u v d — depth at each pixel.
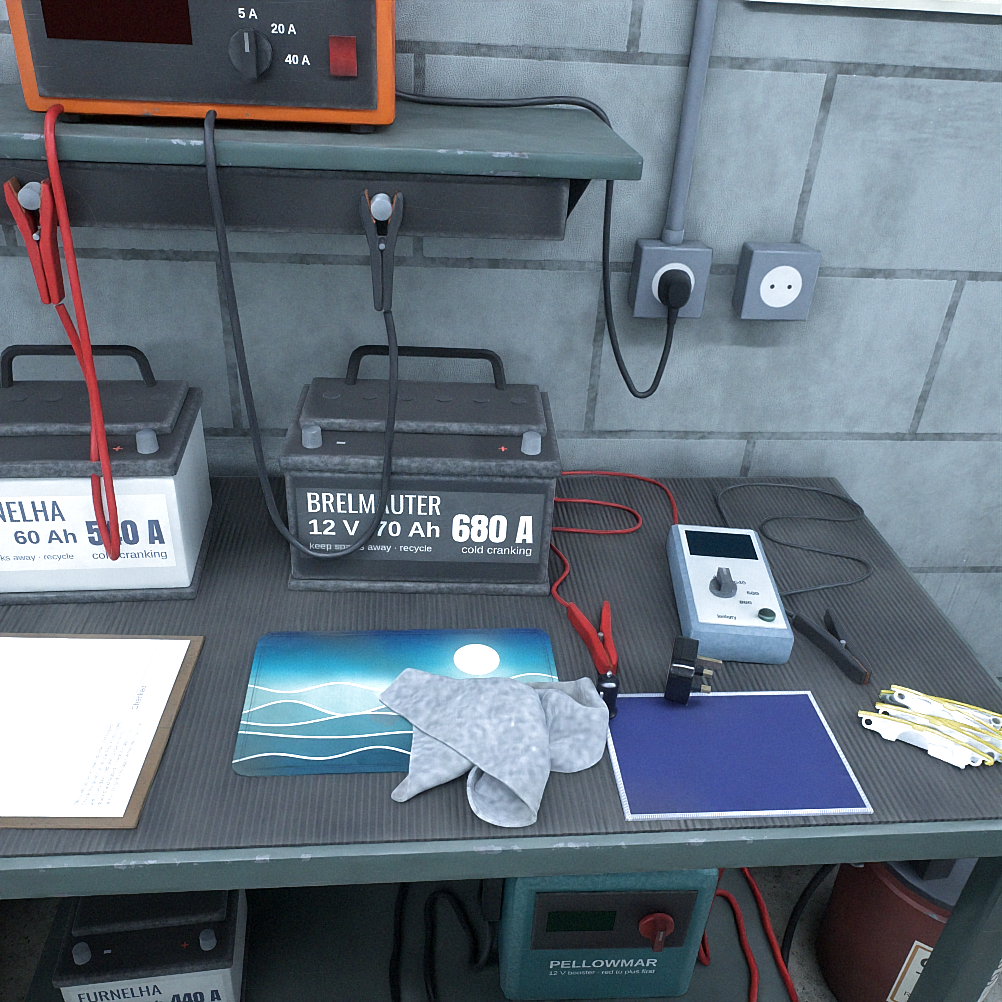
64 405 0.926
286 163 0.746
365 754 0.779
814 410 1.220
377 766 0.769
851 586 1.031
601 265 1.091
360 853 0.702
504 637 0.921
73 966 1.099
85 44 0.720
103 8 0.708
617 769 0.778
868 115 1.028
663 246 1.044
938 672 0.913
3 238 1.015
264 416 1.155
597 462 1.233
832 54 0.991
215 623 0.919
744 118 1.018
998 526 1.350
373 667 0.873
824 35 0.980
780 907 1.642
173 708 0.810
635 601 0.986
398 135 0.794
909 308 1.155
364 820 0.723
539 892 1.108
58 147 0.725
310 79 0.750
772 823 0.742
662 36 0.967
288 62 0.742
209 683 0.845
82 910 1.149
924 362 1.197
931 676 0.907
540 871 0.729
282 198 0.768
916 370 1.202
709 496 1.187
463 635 0.920
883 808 0.761
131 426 0.899
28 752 0.758
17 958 1.488
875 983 1.413
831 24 0.975
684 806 0.748
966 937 0.887
